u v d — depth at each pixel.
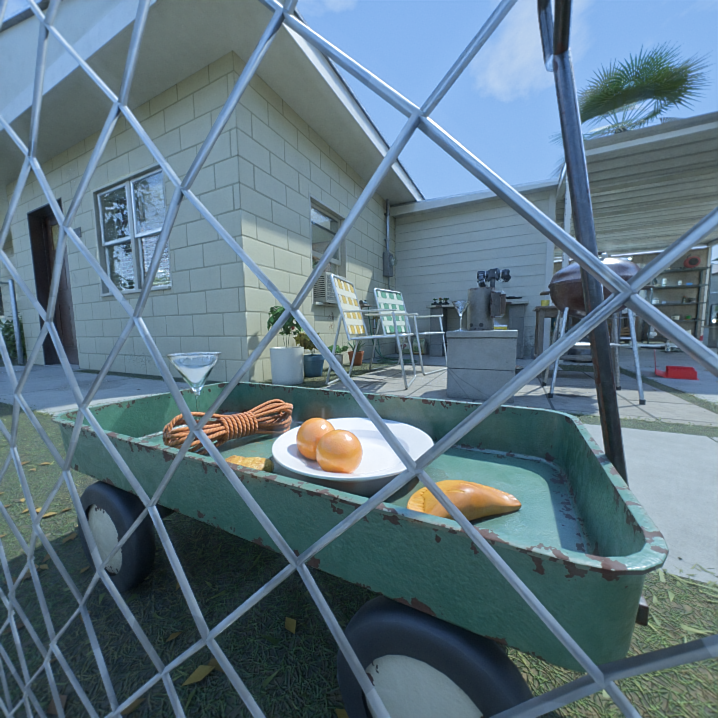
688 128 2.945
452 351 1.922
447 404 0.621
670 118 8.500
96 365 3.658
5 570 0.212
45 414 1.679
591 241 0.331
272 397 0.831
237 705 0.362
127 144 2.974
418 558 0.251
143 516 0.120
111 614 0.481
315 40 0.071
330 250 0.073
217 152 2.455
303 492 0.298
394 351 5.631
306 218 3.154
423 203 4.937
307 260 3.192
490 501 0.382
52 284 0.132
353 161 3.827
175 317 2.897
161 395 0.729
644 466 0.961
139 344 3.210
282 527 0.319
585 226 0.331
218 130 0.084
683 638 0.432
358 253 4.219
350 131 3.247
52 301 0.136
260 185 2.577
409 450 0.531
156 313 3.026
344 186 3.820
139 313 0.111
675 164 3.690
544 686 0.377
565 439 0.506
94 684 0.386
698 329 7.291
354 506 0.272
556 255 8.375
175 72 2.479
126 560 0.483
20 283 0.146
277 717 0.350
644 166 3.735
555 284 1.942
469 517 0.369
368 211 4.457
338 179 3.687
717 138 3.195
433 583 0.249
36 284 4.204
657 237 6.688
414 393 2.097
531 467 0.521
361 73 0.065
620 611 0.201
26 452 1.142
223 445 0.641
